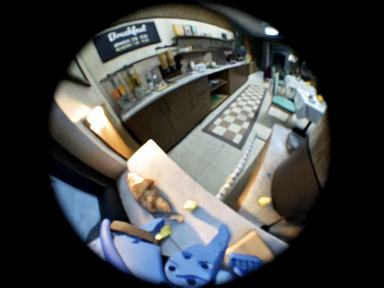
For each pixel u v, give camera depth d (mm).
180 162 1329
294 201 87
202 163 1232
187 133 1662
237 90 2457
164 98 955
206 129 1628
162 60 997
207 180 1065
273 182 186
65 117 78
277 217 132
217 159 1211
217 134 1490
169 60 1074
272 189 179
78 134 116
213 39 1377
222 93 2166
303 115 559
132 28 499
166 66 1088
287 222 106
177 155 1424
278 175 172
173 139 1376
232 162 1121
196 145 1455
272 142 284
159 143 1213
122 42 573
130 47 698
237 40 2025
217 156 1240
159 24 670
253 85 2588
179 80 1137
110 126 353
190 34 928
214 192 950
